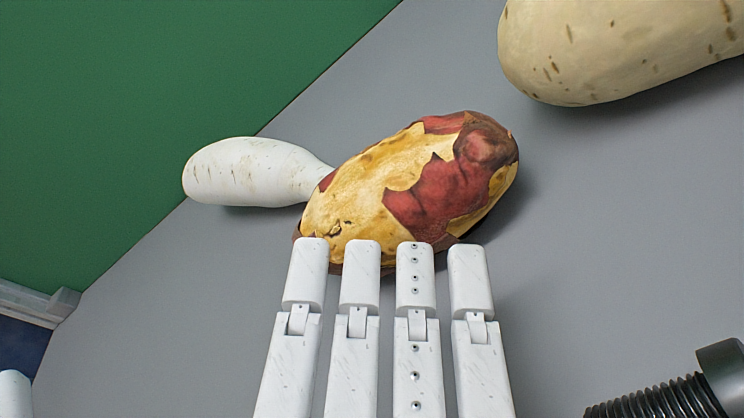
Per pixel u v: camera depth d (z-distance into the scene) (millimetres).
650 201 186
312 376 139
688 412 127
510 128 259
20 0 385
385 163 214
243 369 306
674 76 189
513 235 221
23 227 541
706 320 154
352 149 359
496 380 135
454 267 166
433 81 334
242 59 451
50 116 456
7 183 498
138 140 491
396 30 415
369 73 406
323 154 385
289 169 331
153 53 432
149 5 404
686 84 202
